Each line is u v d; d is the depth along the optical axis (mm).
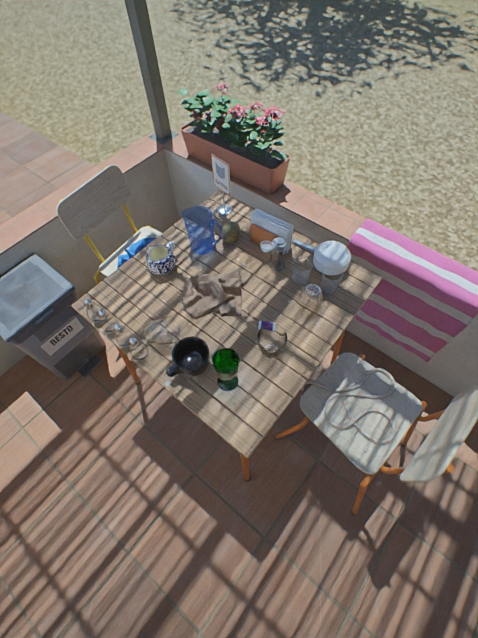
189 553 1408
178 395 1023
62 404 1769
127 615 1299
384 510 1476
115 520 1480
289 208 1608
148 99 1791
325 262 1196
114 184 1577
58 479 1572
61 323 1564
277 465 1588
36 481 1569
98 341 1862
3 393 1807
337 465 1581
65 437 1677
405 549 1393
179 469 1588
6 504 1518
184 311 1184
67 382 1833
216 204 1478
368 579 1343
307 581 1346
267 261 1296
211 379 1048
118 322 1166
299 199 1641
